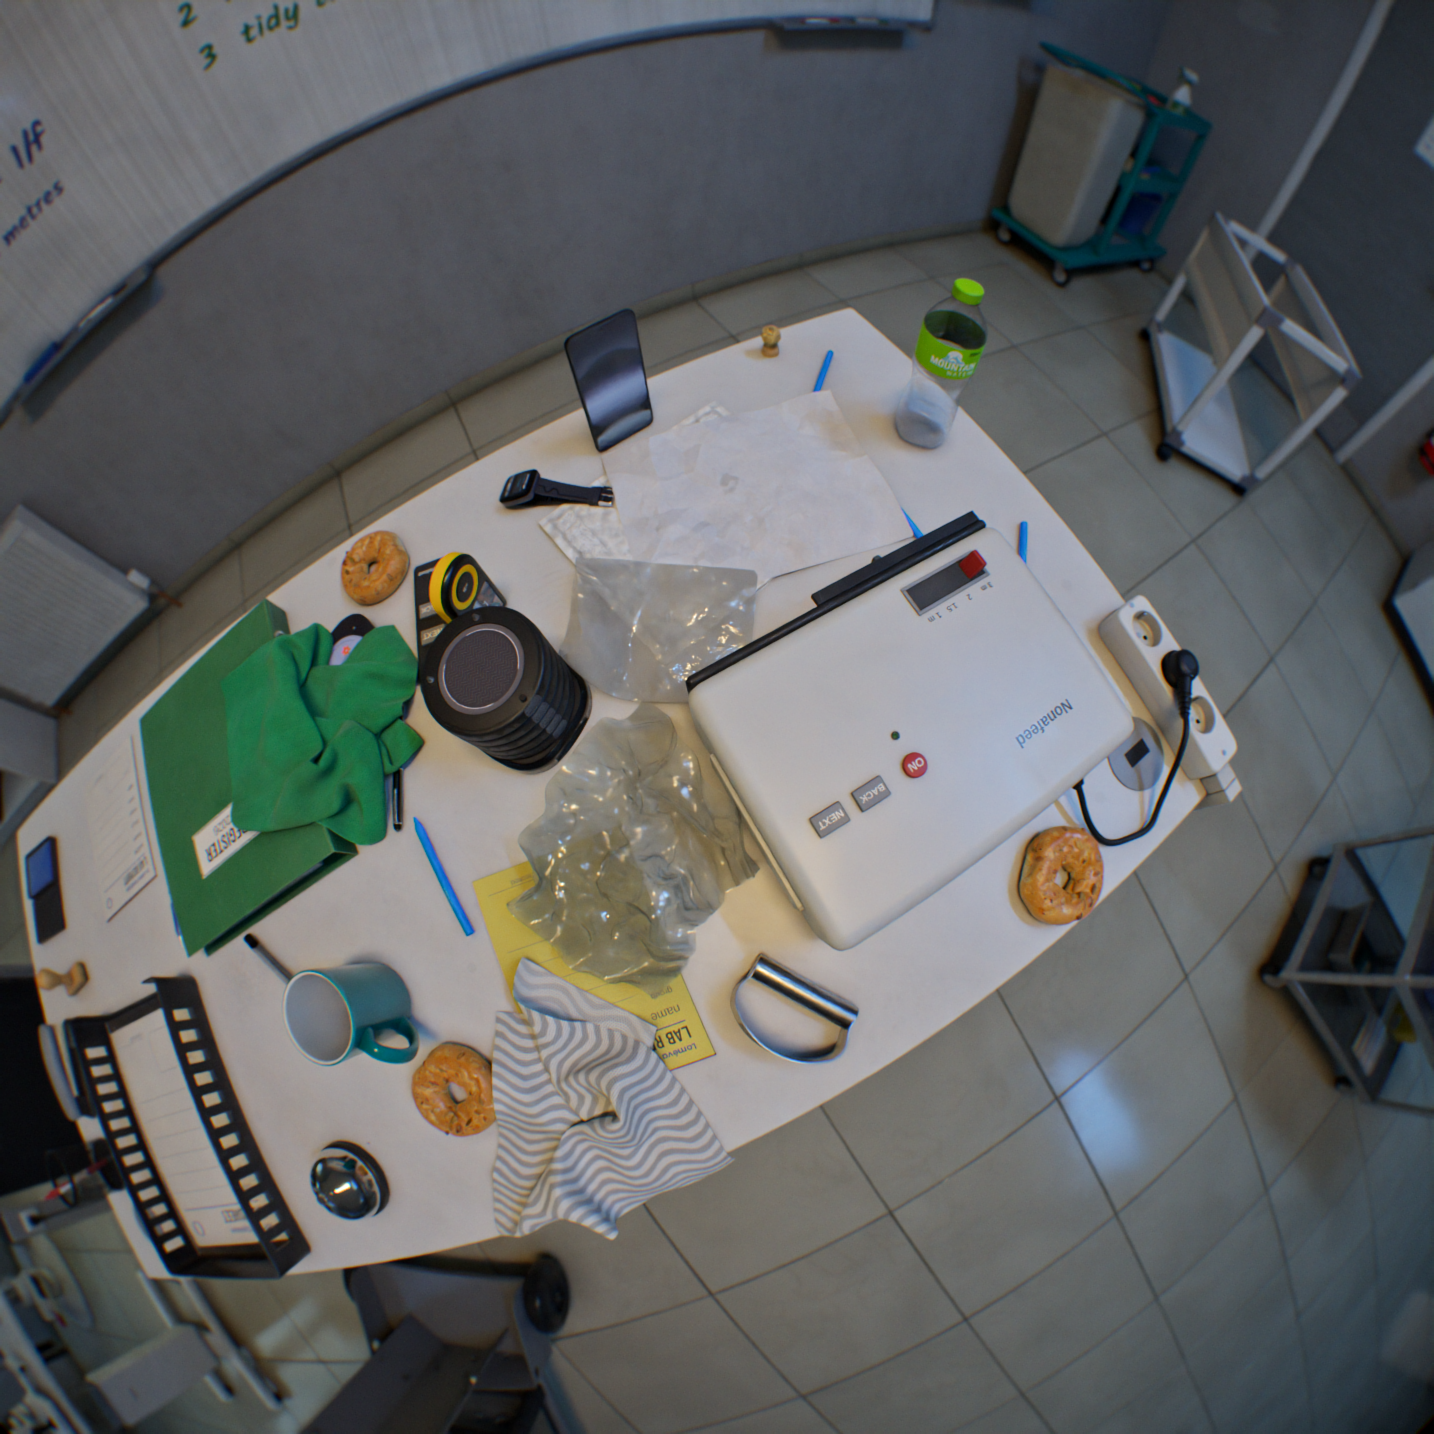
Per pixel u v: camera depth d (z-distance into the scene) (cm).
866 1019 42.1
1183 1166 85.6
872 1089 102.0
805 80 108.9
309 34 47.4
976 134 141.7
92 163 38.1
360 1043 34.9
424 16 57.2
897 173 152.4
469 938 45.3
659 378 63.7
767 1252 90.2
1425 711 115.4
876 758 39.0
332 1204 32.5
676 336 168.3
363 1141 38.9
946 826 37.3
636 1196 38.2
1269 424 156.9
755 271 174.0
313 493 157.5
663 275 160.7
